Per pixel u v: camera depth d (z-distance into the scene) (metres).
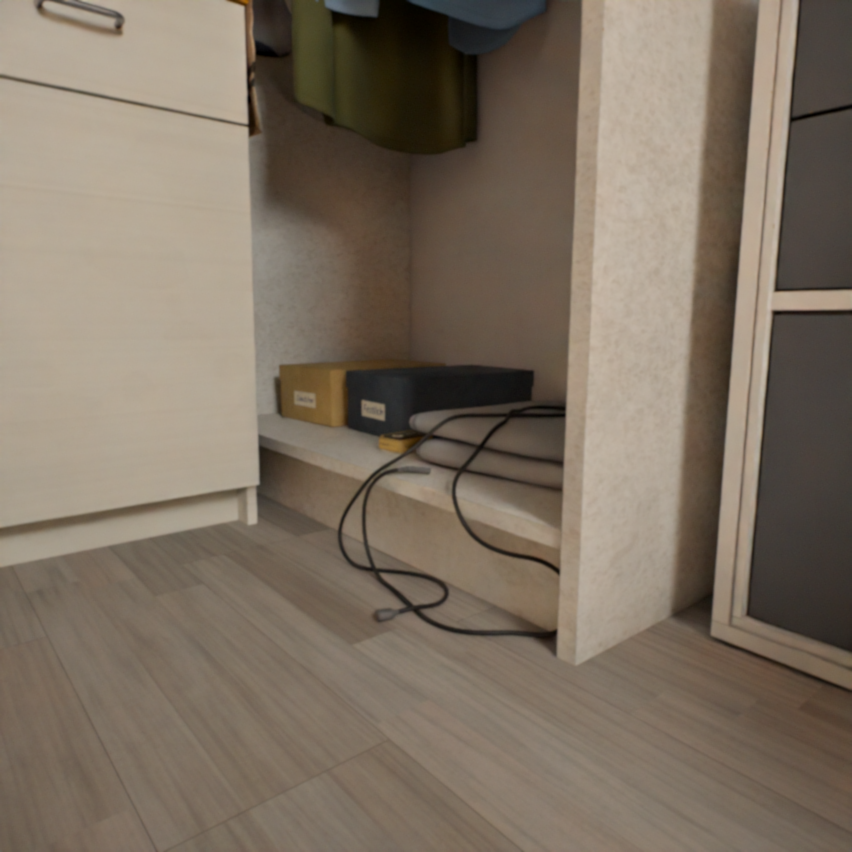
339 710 0.598
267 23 1.279
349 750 0.543
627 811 0.478
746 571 0.699
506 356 1.465
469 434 0.908
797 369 0.646
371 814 0.473
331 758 0.533
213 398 1.045
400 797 0.490
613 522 0.689
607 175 0.613
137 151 0.930
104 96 0.900
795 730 0.573
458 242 1.553
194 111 0.973
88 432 0.934
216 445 1.057
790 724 0.582
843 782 0.509
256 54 1.307
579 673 0.663
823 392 0.629
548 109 1.315
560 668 0.672
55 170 0.869
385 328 1.667
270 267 1.448
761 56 0.637
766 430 0.674
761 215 0.651
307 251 1.501
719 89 0.720
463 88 1.330
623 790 0.499
